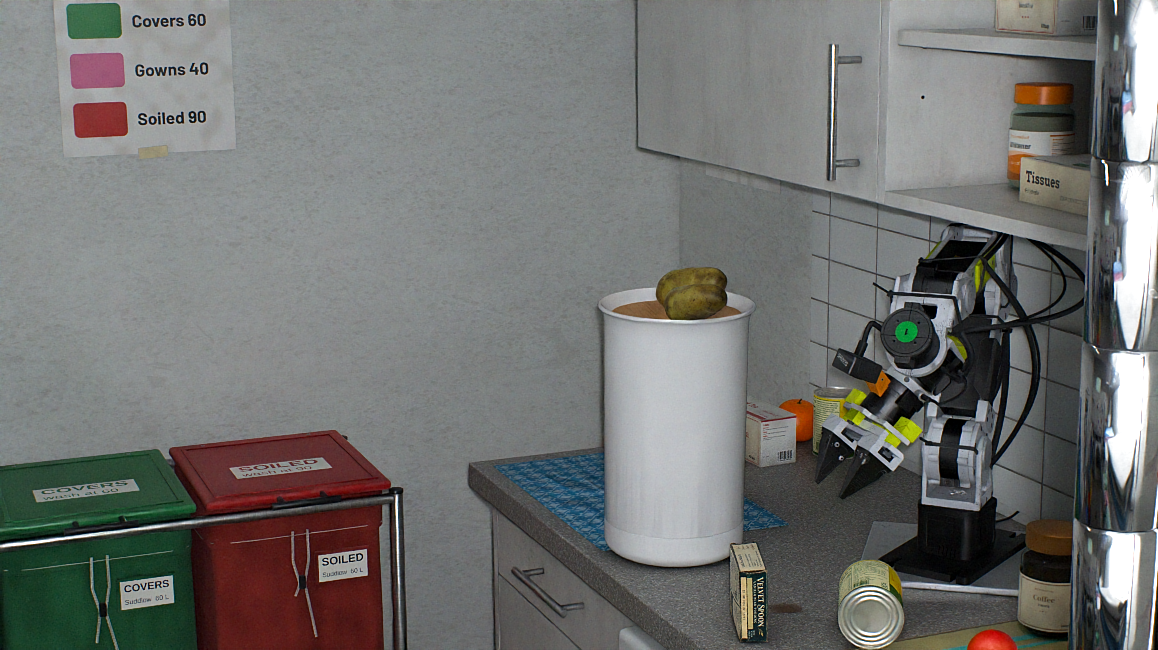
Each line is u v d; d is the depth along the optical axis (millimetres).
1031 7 2010
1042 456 2495
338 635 2982
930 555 2348
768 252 3212
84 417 3175
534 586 2617
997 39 1975
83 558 2790
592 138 3447
